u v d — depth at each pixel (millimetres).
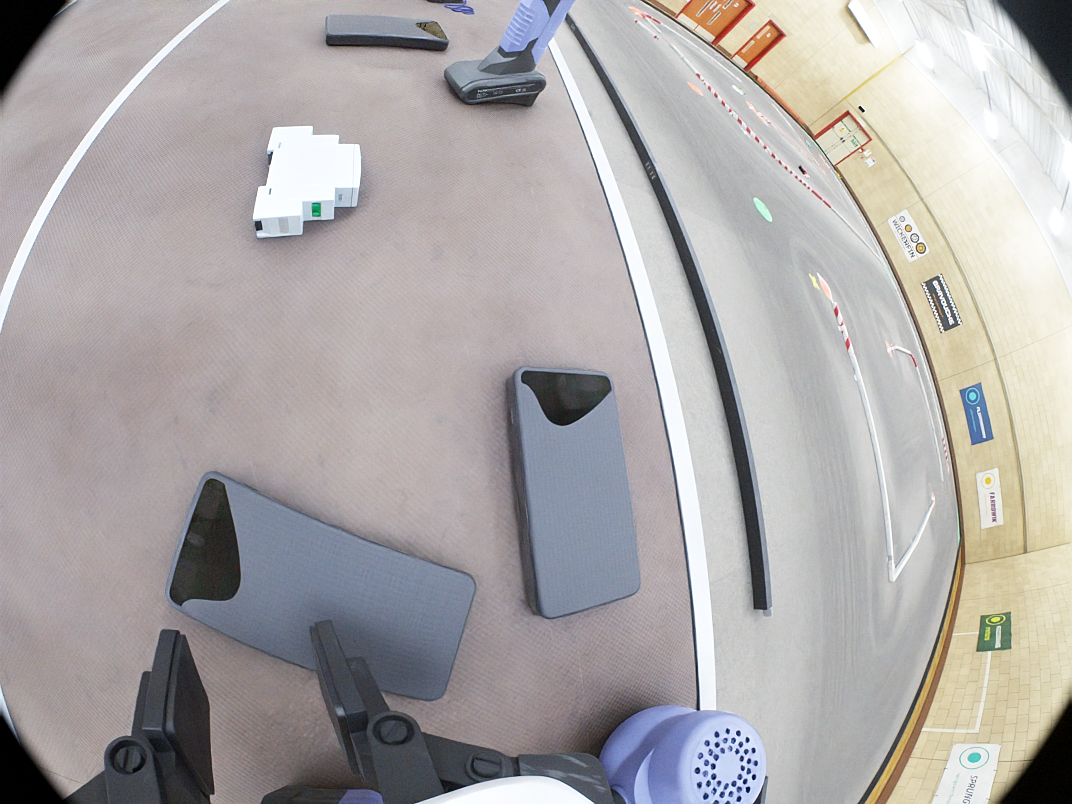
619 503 211
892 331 4762
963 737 1566
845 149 9485
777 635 1365
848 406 2408
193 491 131
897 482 2813
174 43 159
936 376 7708
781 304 2225
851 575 1845
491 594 181
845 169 9629
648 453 251
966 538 6296
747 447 1455
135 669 86
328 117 217
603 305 273
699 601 235
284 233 181
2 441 69
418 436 189
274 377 163
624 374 262
